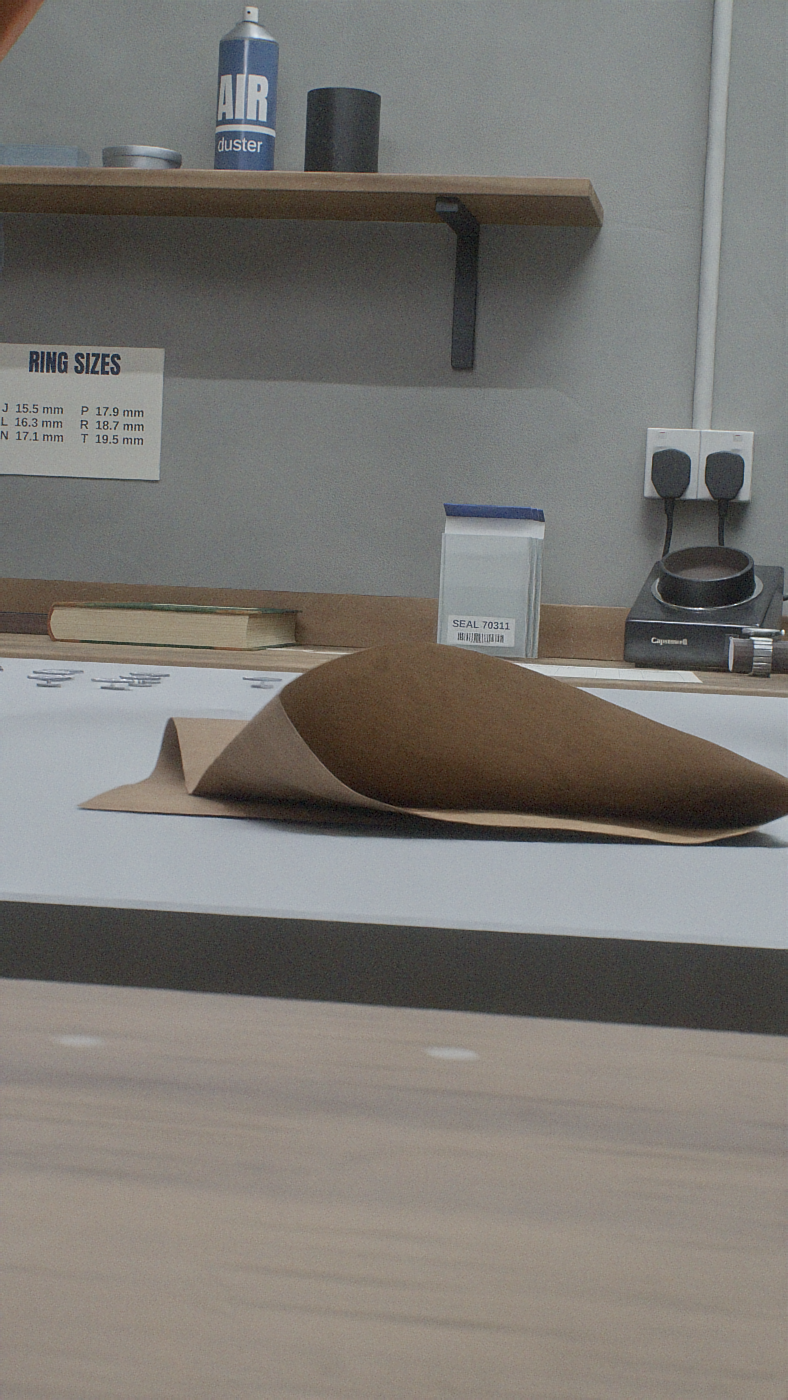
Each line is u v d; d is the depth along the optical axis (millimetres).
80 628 2418
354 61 2728
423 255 2724
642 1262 187
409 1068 258
